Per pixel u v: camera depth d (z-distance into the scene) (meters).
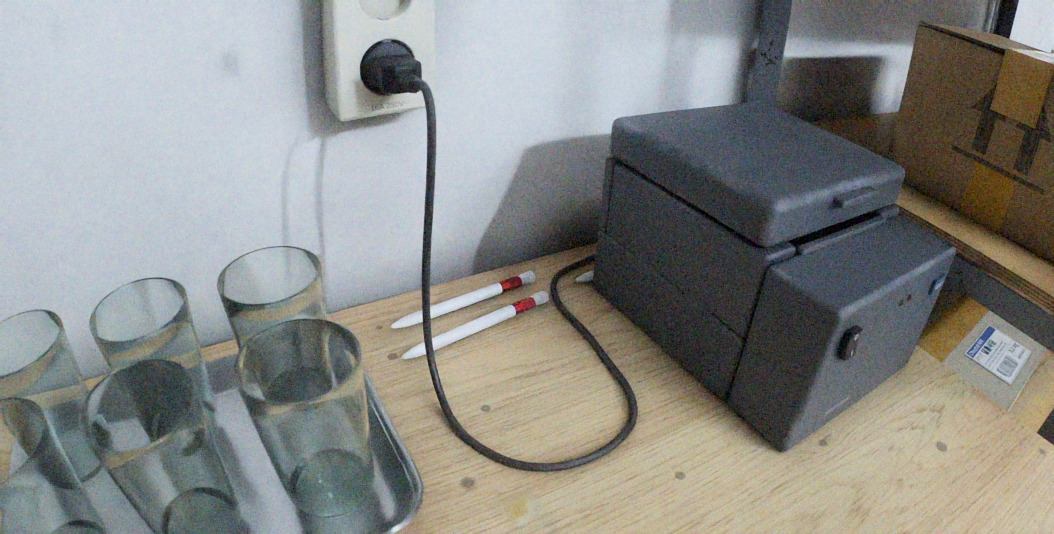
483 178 0.522
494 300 0.517
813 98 0.714
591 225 0.618
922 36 0.482
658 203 0.431
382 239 0.499
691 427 0.400
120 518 0.292
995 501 0.329
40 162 0.315
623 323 0.498
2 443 0.319
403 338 0.466
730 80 0.620
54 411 0.335
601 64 0.526
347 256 0.489
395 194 0.485
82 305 0.377
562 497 0.347
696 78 0.594
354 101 0.387
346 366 0.419
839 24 0.674
